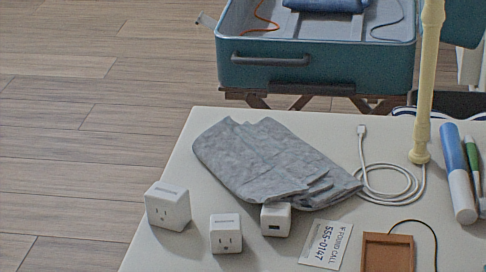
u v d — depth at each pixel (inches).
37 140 100.08
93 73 115.21
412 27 67.36
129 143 98.61
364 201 39.86
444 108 86.75
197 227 38.61
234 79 69.17
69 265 79.55
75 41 124.84
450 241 36.98
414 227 37.96
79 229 84.41
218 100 106.97
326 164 41.67
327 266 35.78
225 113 47.83
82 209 87.40
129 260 36.74
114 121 103.33
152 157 95.71
